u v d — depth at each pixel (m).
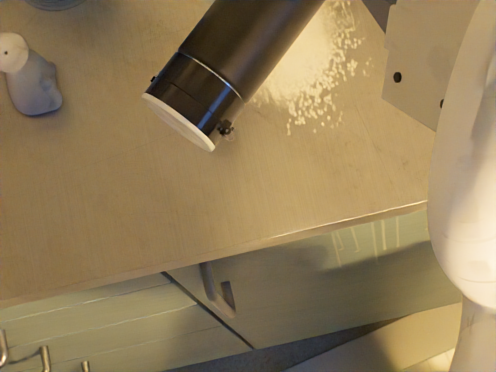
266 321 1.513
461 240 0.472
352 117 0.991
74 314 1.201
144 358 1.601
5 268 0.996
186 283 1.169
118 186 1.000
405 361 1.820
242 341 1.645
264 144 0.994
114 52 1.027
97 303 1.172
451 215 0.476
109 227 0.994
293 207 0.980
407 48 0.673
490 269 0.468
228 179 0.991
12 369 1.459
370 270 1.319
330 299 1.453
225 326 1.491
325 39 1.008
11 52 0.923
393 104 0.689
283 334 1.660
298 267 1.212
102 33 1.032
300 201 0.980
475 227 0.466
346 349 1.834
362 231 1.110
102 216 0.996
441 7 0.643
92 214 0.998
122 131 1.011
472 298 0.493
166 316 1.324
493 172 0.467
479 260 0.469
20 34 0.946
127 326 1.333
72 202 1.002
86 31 1.034
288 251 1.126
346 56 1.003
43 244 0.997
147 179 0.999
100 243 0.991
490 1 0.523
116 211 0.996
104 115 1.016
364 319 1.690
